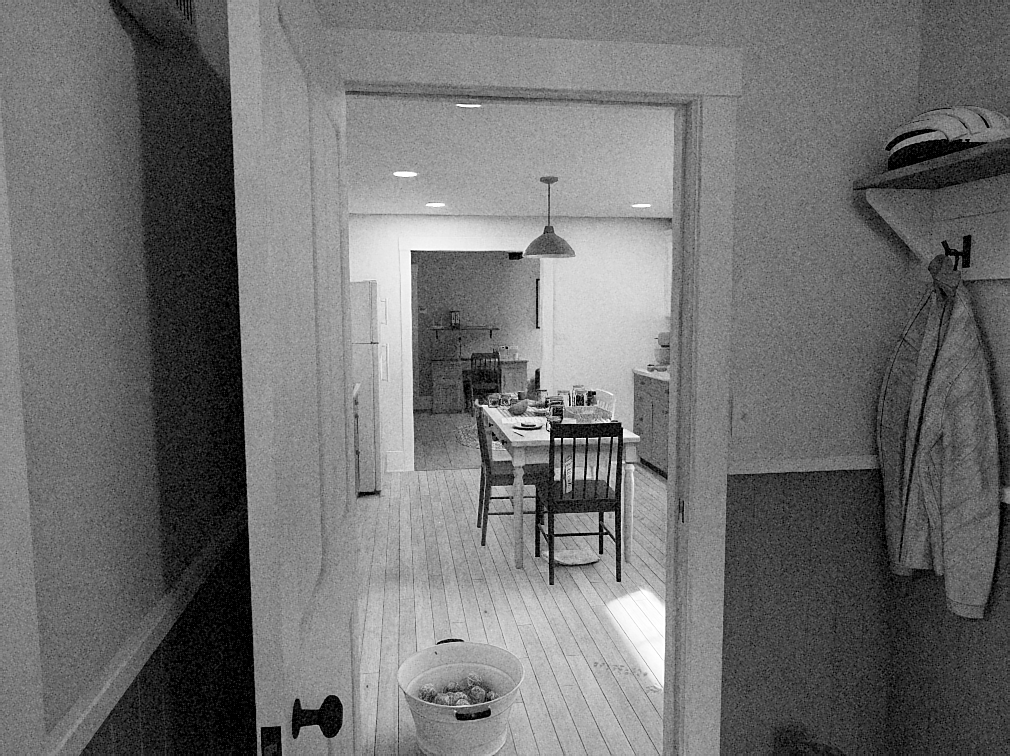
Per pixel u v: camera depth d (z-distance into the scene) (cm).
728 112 176.6
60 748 65.8
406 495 568.7
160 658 97.7
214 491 128.9
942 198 174.8
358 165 416.8
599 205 584.0
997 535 157.9
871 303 189.1
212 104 132.4
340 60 162.0
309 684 104.7
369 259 631.4
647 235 665.4
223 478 135.5
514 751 239.7
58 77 72.4
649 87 172.7
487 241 642.4
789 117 180.9
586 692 276.3
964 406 164.5
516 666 253.2
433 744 234.7
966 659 171.7
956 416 164.8
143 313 95.0
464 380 1058.9
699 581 187.6
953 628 175.6
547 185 487.6
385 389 644.4
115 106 86.9
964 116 148.8
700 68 174.0
